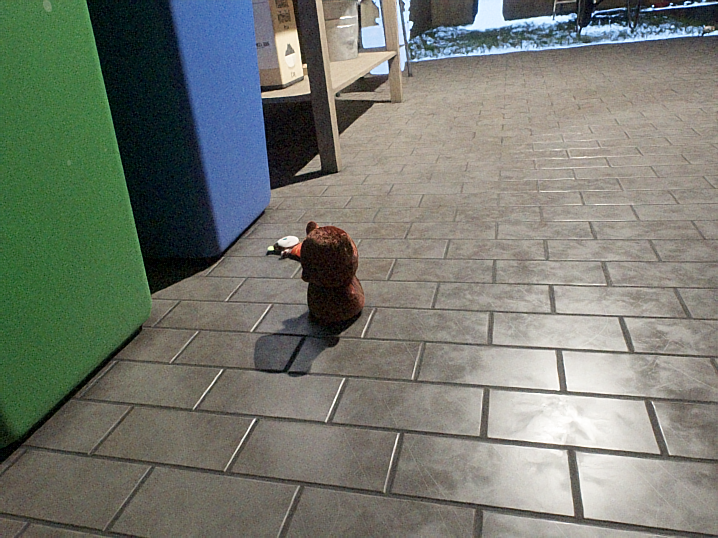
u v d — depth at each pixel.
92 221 0.812
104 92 0.815
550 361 0.777
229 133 1.200
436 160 1.754
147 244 1.209
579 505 0.562
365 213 1.392
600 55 3.497
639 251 1.046
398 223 1.307
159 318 1.015
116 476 0.669
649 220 1.167
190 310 1.030
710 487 0.564
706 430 0.633
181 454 0.691
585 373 0.745
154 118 1.044
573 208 1.272
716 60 2.859
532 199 1.353
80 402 0.811
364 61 2.359
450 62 4.027
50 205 0.732
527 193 1.394
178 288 1.121
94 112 0.797
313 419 0.722
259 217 1.453
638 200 1.273
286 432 0.706
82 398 0.819
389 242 1.212
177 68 0.994
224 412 0.755
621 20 5.251
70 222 0.770
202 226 1.156
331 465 0.647
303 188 1.641
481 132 2.021
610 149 1.656
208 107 1.099
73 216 0.775
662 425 0.647
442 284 1.014
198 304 1.048
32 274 0.713
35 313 0.724
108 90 1.033
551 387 0.727
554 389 0.723
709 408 0.663
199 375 0.839
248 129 1.297
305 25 1.558
